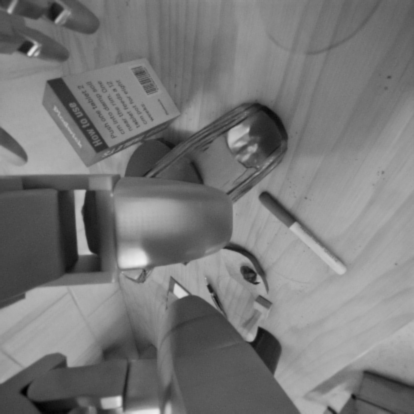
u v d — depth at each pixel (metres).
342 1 0.198
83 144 0.284
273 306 0.455
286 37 0.233
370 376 1.650
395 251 0.271
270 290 0.437
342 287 0.339
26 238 0.051
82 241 0.753
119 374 0.076
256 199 0.353
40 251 0.053
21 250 0.050
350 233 0.293
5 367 0.743
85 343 1.031
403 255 0.268
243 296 0.499
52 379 0.074
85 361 1.099
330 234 0.309
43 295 0.730
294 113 0.263
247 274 0.402
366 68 0.210
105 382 0.073
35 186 0.060
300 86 0.247
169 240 0.065
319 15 0.211
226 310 0.571
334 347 0.410
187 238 0.066
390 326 0.323
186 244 0.066
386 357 1.520
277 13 0.228
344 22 0.204
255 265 0.408
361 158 0.246
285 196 0.322
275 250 0.381
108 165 0.568
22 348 0.762
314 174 0.283
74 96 0.277
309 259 0.349
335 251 0.317
